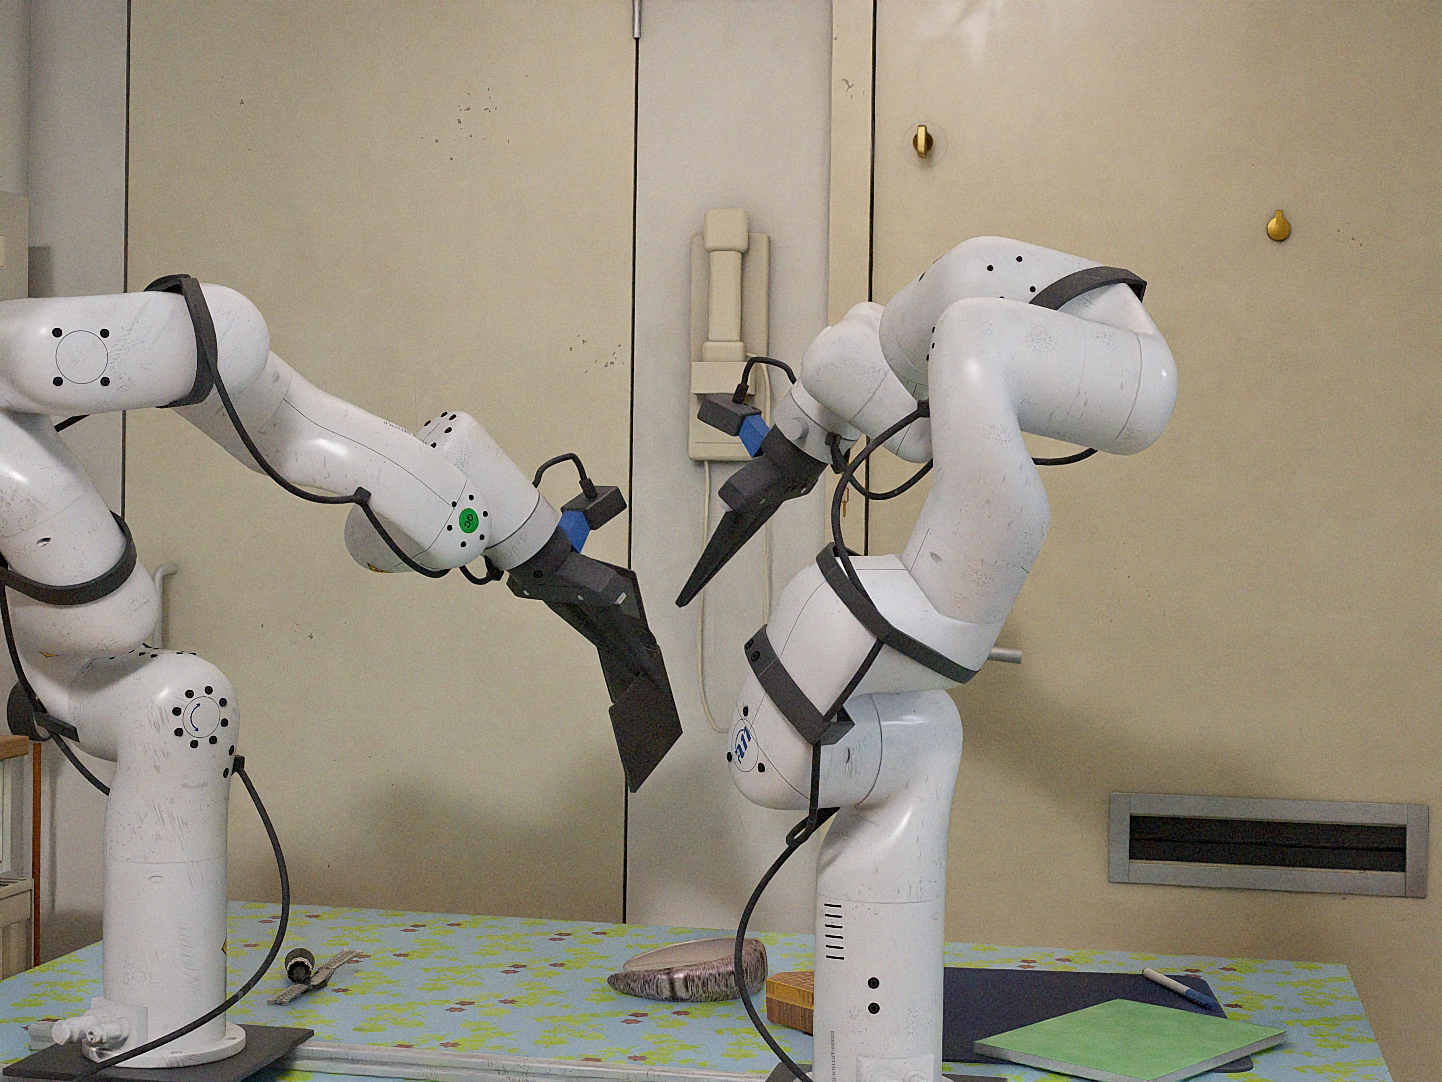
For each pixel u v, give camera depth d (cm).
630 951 220.4
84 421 263.5
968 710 241.0
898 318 160.2
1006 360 139.5
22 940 247.7
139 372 153.1
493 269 252.0
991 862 240.8
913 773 152.0
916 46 241.1
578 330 250.0
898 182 241.8
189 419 166.7
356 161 255.4
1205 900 235.8
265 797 259.2
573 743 250.9
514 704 252.3
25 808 266.1
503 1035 184.7
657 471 248.2
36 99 264.2
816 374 175.5
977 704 240.8
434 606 254.2
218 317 156.8
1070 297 149.7
